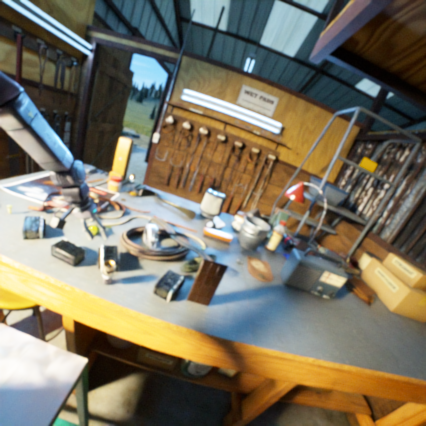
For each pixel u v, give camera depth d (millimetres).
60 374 387
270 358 558
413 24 555
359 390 613
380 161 1776
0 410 297
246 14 3531
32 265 484
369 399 1084
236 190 2573
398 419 839
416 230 1250
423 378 550
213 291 565
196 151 2427
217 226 1062
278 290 787
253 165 2433
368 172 1345
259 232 989
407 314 902
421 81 796
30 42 1441
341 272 779
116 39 1976
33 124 277
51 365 395
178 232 945
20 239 545
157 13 3165
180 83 2132
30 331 1047
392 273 1001
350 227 1869
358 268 1329
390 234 1470
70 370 402
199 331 501
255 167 2440
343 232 1951
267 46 4159
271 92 2091
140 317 498
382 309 900
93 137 2691
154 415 914
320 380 596
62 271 509
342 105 5138
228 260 879
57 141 338
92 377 972
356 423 1091
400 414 840
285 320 636
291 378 598
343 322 712
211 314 569
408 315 903
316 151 2291
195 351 568
